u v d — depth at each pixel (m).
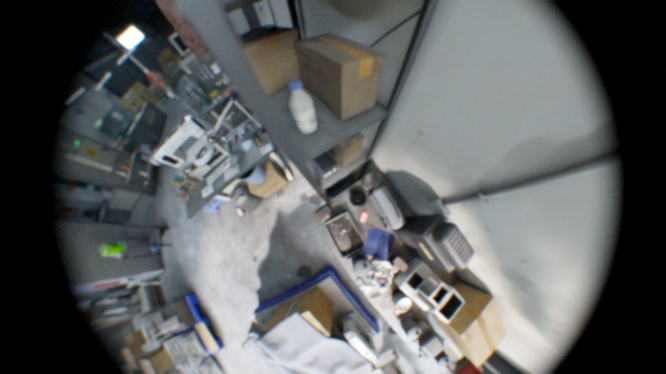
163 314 0.761
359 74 0.287
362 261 0.594
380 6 0.192
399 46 0.258
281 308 1.007
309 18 0.391
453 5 0.093
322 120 0.445
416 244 0.543
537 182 0.131
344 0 0.231
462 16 0.099
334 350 0.696
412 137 0.474
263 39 0.294
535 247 0.160
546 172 0.113
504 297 0.287
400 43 0.249
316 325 0.704
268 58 0.364
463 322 0.342
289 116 0.459
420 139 0.443
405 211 0.785
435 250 0.414
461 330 0.314
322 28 0.400
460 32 0.125
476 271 0.445
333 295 1.143
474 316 0.328
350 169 0.858
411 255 0.702
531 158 0.137
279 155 1.780
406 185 0.715
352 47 0.276
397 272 0.676
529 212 0.170
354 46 0.279
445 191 0.464
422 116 0.372
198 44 0.270
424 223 0.502
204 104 1.227
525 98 0.102
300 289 1.191
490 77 0.140
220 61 0.086
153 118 2.125
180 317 0.801
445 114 0.295
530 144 0.130
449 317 0.367
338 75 0.277
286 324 0.695
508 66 0.098
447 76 0.220
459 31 0.125
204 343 0.831
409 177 0.648
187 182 0.930
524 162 0.155
